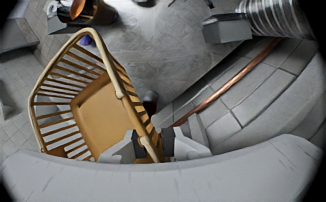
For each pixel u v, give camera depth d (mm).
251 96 195
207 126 248
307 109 70
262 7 114
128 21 245
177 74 301
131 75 311
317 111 63
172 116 408
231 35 159
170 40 262
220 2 199
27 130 763
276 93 145
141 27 251
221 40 166
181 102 430
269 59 197
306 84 73
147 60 290
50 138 772
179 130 89
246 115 180
